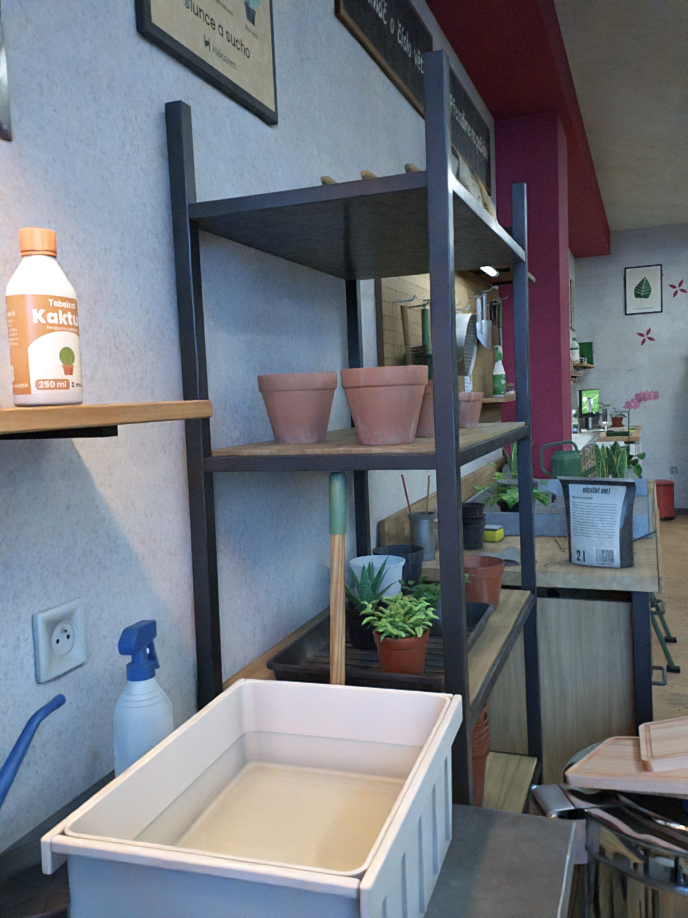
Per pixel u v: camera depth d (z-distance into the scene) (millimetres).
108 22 1137
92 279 1089
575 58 3939
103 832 708
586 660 2078
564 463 3784
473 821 932
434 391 1130
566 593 2606
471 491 3275
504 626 1601
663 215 7781
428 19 2835
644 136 5243
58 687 1015
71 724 1037
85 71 1088
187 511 1298
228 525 1423
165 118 1245
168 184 1268
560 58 3586
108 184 1127
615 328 8504
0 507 929
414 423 1269
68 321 796
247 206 1210
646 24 3612
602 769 1515
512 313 4087
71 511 1040
